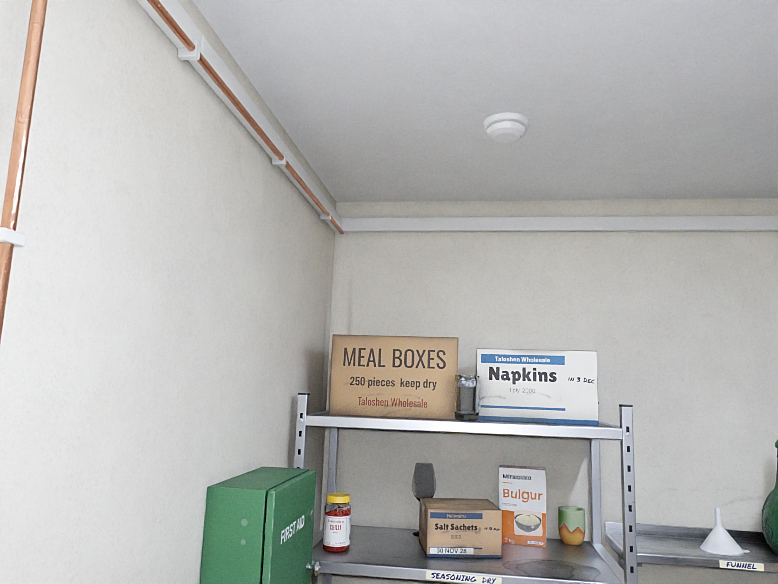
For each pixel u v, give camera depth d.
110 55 0.847
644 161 1.767
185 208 1.074
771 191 1.984
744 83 1.312
